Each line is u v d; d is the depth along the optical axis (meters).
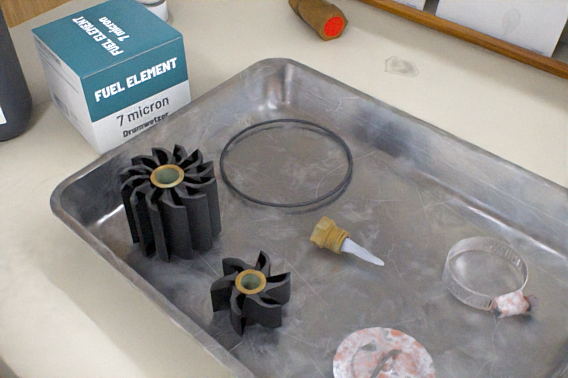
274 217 0.463
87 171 0.453
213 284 0.392
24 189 0.503
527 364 0.368
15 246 0.460
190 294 0.418
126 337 0.399
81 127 0.535
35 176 0.513
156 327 0.403
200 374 0.377
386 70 0.588
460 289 0.393
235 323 0.385
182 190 0.411
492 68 0.580
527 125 0.520
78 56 0.493
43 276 0.438
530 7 0.575
